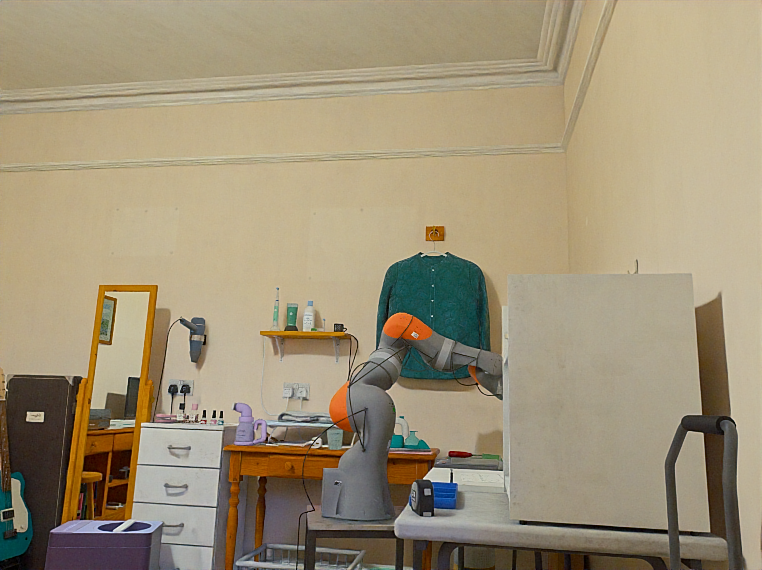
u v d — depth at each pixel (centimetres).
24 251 360.9
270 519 305.5
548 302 118.6
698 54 126.1
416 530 112.5
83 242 355.5
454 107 334.4
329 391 313.8
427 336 238.1
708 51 120.6
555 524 112.8
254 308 329.8
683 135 135.3
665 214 148.4
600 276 117.8
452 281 306.0
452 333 299.6
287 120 349.8
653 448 110.1
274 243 335.6
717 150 116.0
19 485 306.2
